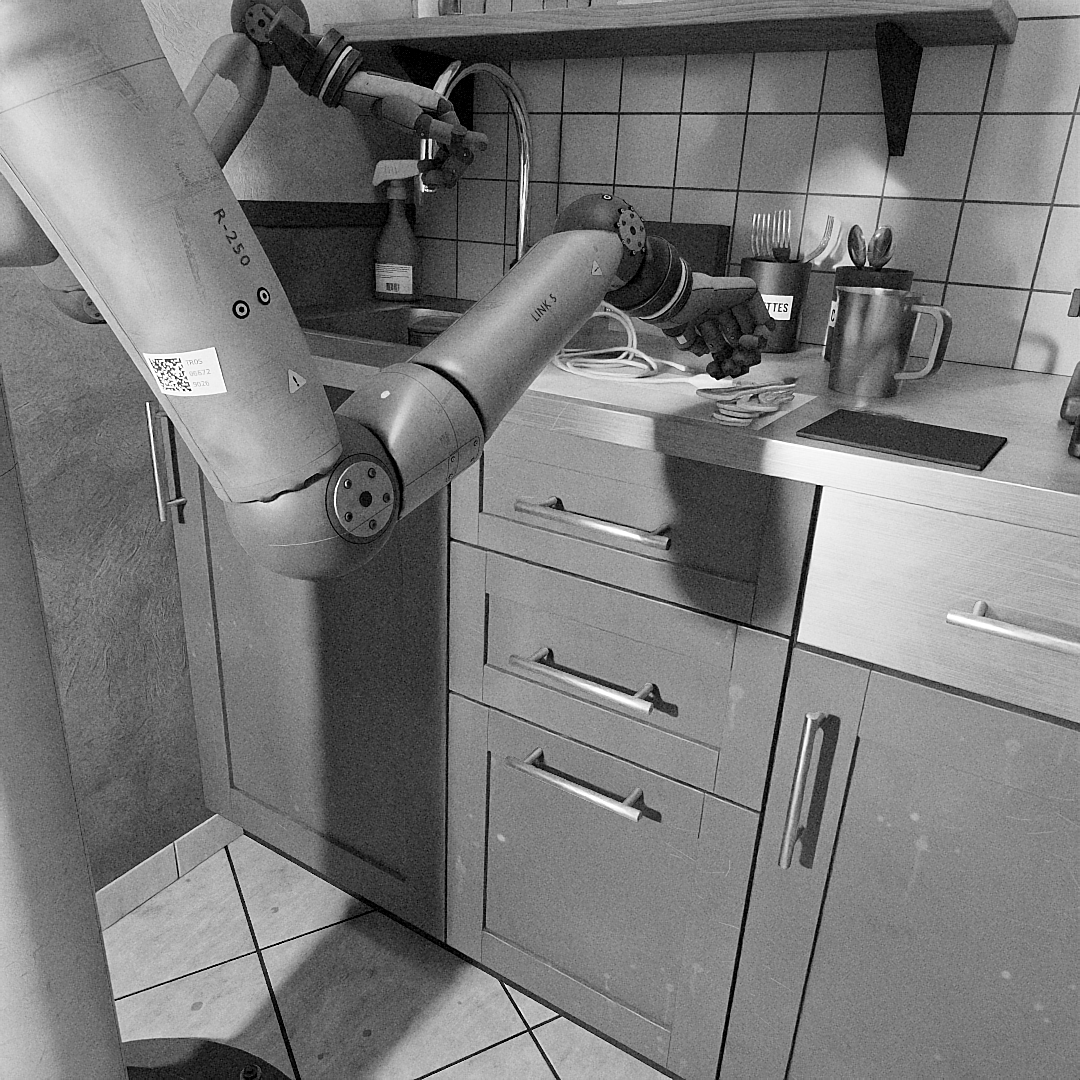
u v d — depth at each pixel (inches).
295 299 54.76
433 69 53.12
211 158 15.67
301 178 53.08
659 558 34.56
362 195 57.59
